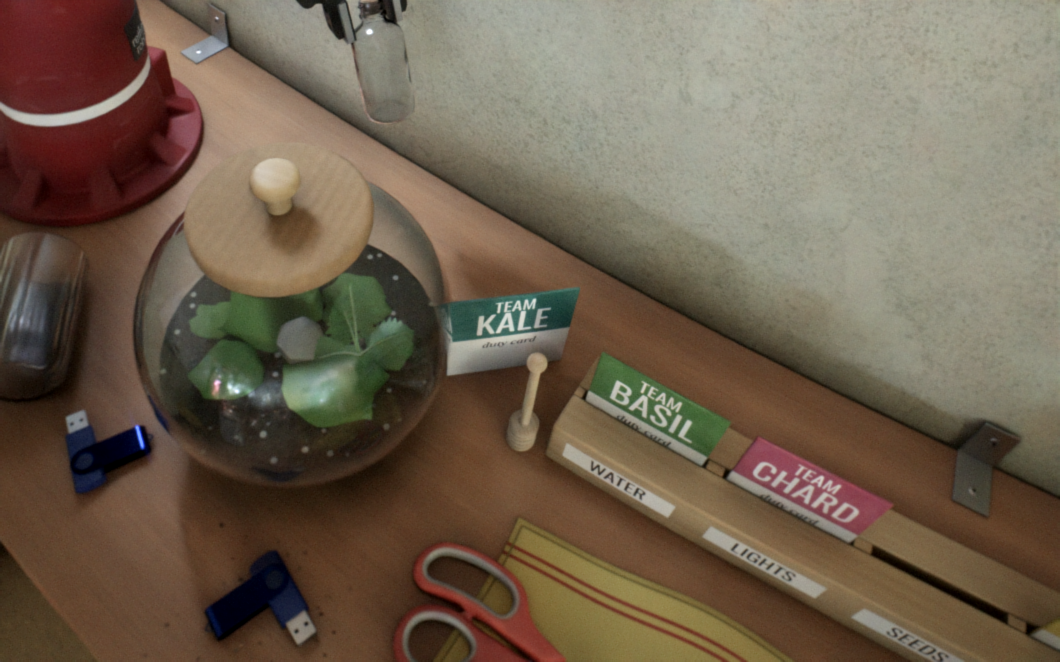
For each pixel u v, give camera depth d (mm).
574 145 549
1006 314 422
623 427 428
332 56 662
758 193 482
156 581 332
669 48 470
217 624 315
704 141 487
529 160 582
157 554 344
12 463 362
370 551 373
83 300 466
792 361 532
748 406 500
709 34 450
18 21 457
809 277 490
